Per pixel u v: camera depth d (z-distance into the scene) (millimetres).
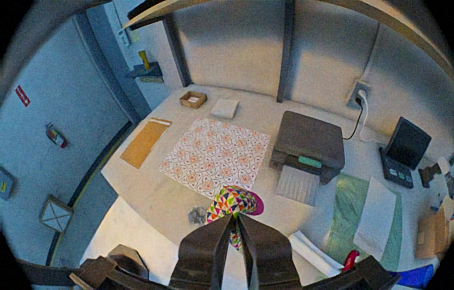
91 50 965
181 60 681
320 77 462
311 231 285
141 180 435
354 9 159
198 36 545
